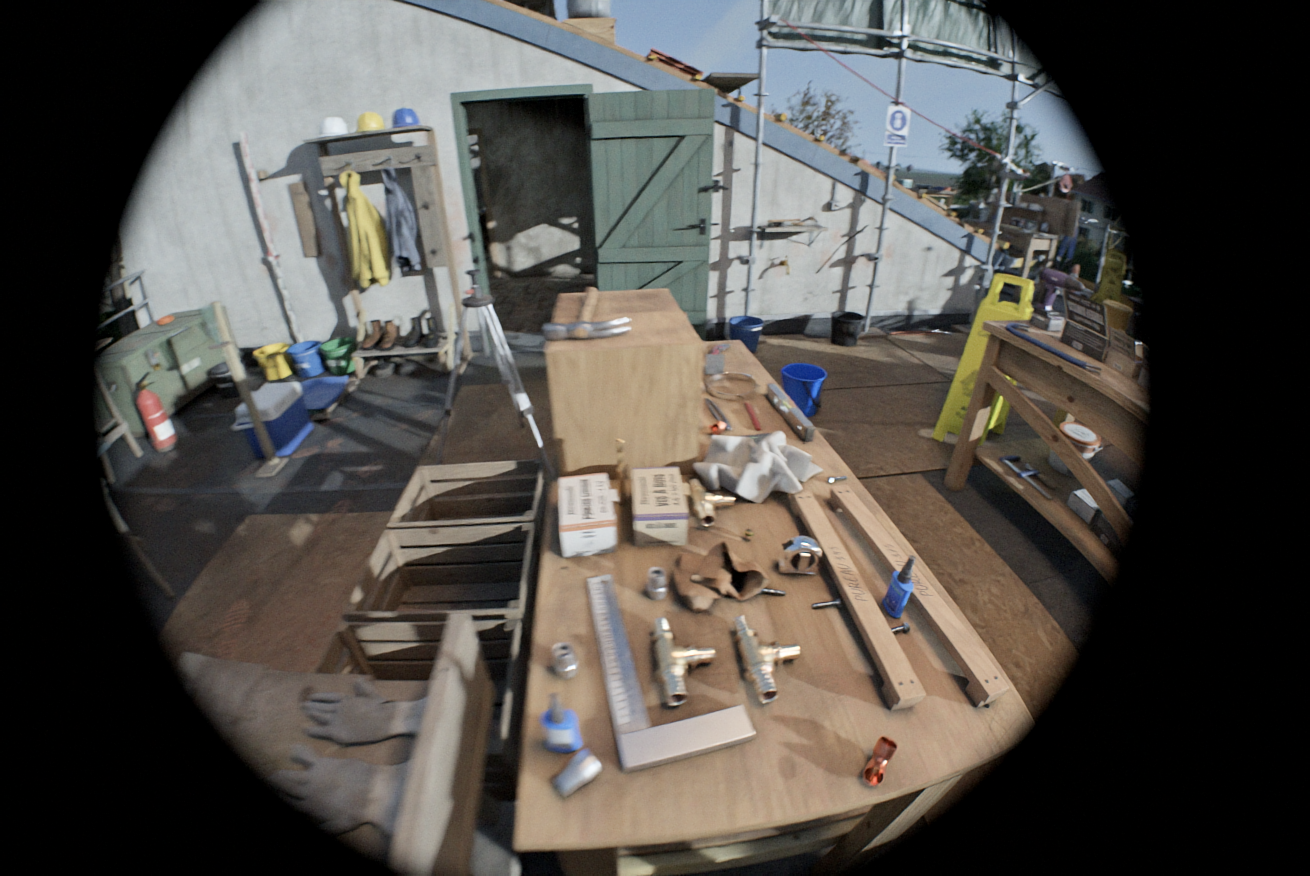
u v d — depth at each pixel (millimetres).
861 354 3755
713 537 827
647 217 3630
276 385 2780
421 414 3090
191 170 3259
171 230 3446
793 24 3046
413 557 1706
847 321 3798
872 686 559
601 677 597
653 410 921
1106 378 1337
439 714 513
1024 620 1459
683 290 3864
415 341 3567
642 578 749
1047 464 1944
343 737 607
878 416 2838
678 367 883
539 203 6481
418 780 442
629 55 3250
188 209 3393
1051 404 2865
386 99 3224
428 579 1761
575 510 801
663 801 457
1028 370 1696
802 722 527
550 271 6909
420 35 3053
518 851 814
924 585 657
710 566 692
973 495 2122
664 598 712
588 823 438
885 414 2856
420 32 3044
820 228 3665
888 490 2192
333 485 2384
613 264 3813
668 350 867
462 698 584
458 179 3522
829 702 546
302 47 2987
